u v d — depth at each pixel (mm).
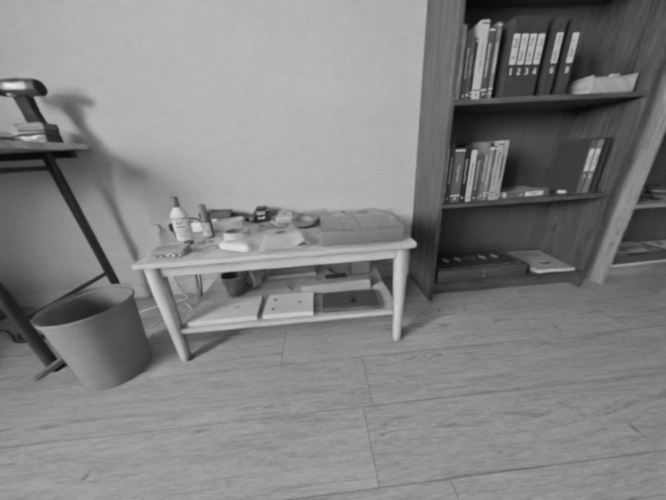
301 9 1003
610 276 1325
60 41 981
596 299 1163
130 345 856
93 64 1016
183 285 1402
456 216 1370
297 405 752
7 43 971
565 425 659
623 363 828
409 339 986
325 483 571
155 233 1284
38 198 1186
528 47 893
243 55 1043
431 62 1015
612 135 1069
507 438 637
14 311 832
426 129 1106
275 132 1161
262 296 1048
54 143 948
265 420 715
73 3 943
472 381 796
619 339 927
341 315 927
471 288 1283
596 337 942
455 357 890
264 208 1177
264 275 1271
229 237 931
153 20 980
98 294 921
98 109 1074
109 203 1220
